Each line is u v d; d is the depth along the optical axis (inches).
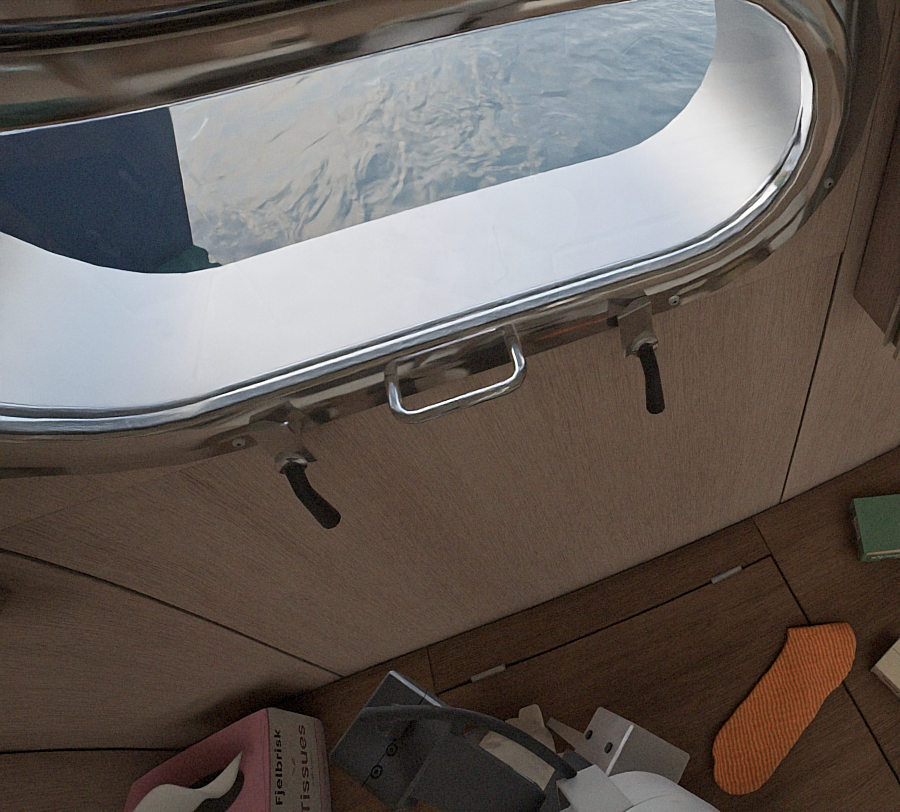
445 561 23.50
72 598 15.79
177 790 19.55
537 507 23.57
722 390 23.50
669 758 12.27
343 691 26.70
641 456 24.27
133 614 17.40
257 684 24.08
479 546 23.80
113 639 17.79
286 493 16.82
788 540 33.27
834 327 24.03
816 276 21.16
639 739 12.20
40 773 19.93
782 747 25.71
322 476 17.04
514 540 24.66
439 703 10.12
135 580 16.41
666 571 31.94
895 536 31.80
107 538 14.85
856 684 27.82
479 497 21.37
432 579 24.10
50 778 20.15
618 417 21.68
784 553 32.74
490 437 19.31
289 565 19.25
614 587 31.23
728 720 26.48
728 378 23.10
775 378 24.68
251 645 21.69
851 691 27.60
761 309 21.04
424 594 24.73
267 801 20.30
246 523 16.90
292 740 22.90
